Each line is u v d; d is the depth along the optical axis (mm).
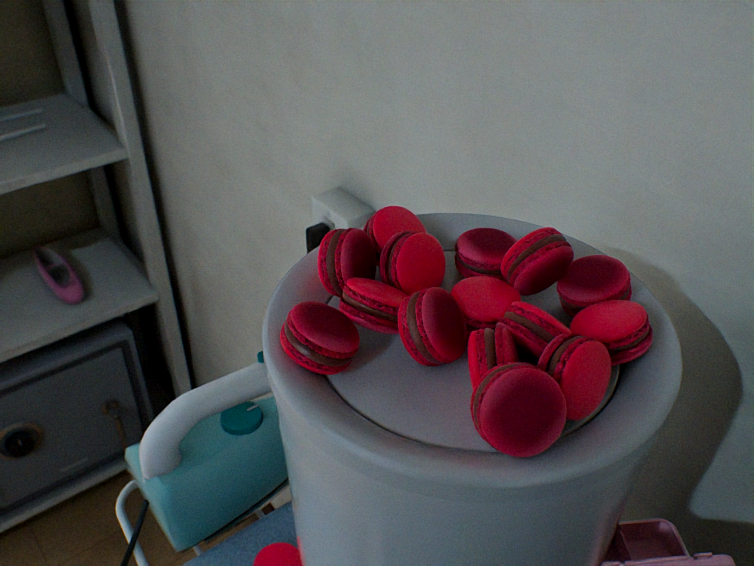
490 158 650
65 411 1572
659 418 372
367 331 446
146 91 1304
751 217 473
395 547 391
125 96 1303
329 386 406
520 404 341
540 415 342
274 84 917
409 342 400
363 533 398
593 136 550
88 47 1484
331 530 424
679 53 471
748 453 543
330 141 859
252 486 694
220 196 1203
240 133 1051
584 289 441
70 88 1526
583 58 532
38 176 1277
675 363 404
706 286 519
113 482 1791
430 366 421
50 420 1559
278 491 722
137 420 1713
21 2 1434
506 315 407
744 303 500
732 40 441
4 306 1515
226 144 1106
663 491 629
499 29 586
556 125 575
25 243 1677
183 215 1391
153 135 1361
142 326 1999
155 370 2071
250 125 1015
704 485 589
